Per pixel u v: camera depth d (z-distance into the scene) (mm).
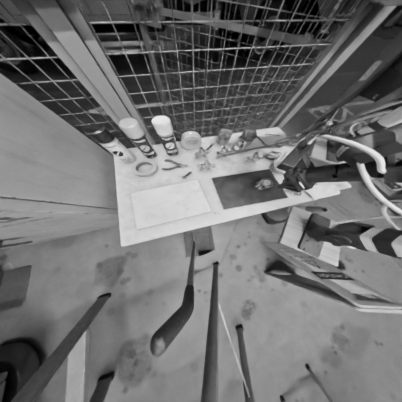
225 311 852
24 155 258
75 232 791
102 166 509
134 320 817
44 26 242
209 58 2736
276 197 469
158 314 834
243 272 958
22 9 221
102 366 725
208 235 1067
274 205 463
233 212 446
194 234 958
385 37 3918
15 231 375
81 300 852
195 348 769
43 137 310
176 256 991
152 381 706
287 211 913
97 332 786
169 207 437
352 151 202
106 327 797
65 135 379
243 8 1923
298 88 527
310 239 391
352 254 1041
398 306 439
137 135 392
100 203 424
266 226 1122
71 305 839
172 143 462
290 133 1705
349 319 855
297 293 910
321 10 2139
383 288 942
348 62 2901
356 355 779
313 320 846
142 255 986
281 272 966
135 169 487
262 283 930
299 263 706
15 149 246
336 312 869
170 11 583
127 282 905
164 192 462
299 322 839
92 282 899
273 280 941
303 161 264
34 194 251
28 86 2004
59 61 2431
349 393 711
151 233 404
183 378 715
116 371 718
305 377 732
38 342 758
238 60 2741
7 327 783
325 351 782
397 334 829
